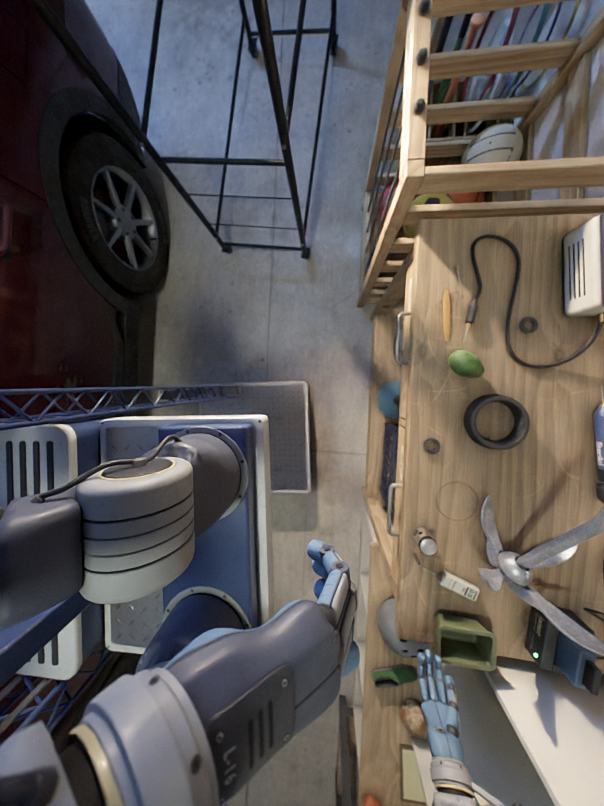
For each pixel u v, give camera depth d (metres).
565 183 0.578
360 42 1.567
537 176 0.563
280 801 1.624
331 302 1.587
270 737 0.118
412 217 0.718
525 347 0.635
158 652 0.367
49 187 0.953
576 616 0.602
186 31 1.714
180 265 1.717
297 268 1.615
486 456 0.646
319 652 0.137
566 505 0.623
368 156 1.560
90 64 0.676
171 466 0.310
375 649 1.115
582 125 0.793
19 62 0.862
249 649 0.126
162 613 0.508
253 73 1.654
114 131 1.291
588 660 0.531
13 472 0.484
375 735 1.115
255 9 0.524
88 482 0.267
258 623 0.483
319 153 1.598
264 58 0.604
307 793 1.602
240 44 1.441
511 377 0.639
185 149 1.713
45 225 0.949
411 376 0.671
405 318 0.827
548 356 0.629
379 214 1.351
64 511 0.244
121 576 0.252
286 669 0.126
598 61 0.772
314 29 1.469
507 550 0.640
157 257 1.606
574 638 0.491
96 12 1.801
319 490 1.595
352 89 1.573
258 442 0.485
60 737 1.107
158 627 0.509
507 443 0.615
